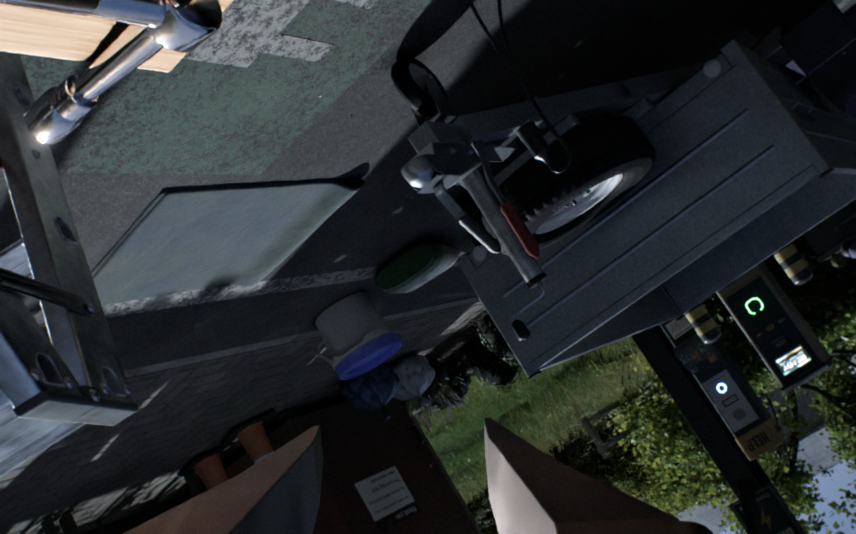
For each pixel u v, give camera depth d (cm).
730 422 587.7
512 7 264.0
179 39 48.6
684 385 632.3
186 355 373.0
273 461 22.2
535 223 252.4
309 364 494.0
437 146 214.0
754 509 599.0
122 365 343.7
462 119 227.1
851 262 658.1
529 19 276.6
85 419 102.6
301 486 22.6
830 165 264.1
